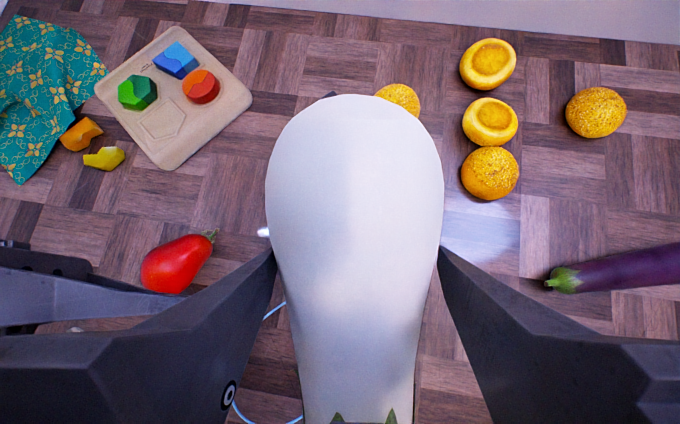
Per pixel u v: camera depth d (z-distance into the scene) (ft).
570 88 1.400
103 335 0.181
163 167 1.337
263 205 1.327
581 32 1.444
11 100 1.477
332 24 1.541
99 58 1.551
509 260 1.229
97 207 1.357
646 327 1.149
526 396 0.233
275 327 1.205
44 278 0.347
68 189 1.384
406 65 1.466
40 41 1.587
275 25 1.554
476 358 0.307
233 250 1.285
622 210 1.258
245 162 1.379
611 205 1.264
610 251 1.221
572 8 1.336
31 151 1.434
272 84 1.471
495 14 1.422
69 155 1.425
